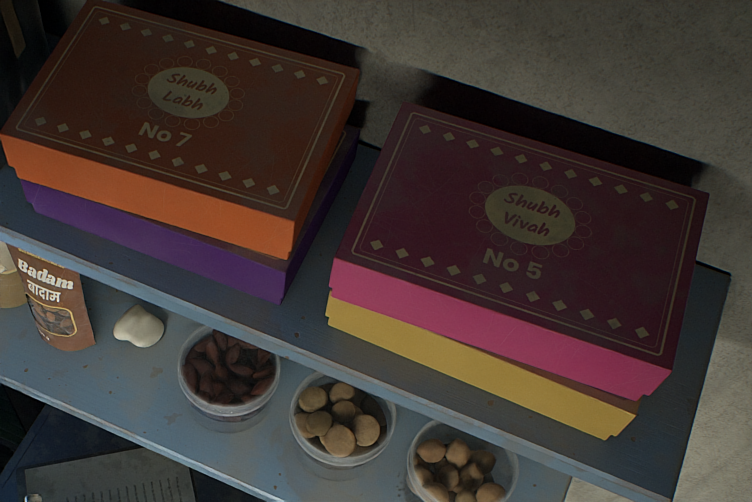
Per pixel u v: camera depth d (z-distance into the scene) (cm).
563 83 65.1
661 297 59.4
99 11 71.3
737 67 58.4
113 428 103.4
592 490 112.1
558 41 62.5
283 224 62.5
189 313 71.8
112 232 71.7
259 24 73.1
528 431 66.1
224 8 73.3
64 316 101.6
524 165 64.5
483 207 62.7
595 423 64.0
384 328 66.3
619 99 64.2
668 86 61.7
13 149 66.3
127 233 70.9
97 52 69.2
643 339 57.9
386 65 70.9
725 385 84.7
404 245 61.1
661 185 63.8
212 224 65.5
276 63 68.9
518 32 63.3
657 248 61.3
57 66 68.5
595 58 62.3
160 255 72.1
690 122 63.2
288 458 101.5
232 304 70.9
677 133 64.4
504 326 59.6
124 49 69.4
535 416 66.7
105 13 71.2
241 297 71.2
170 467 145.6
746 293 74.1
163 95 67.2
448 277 60.0
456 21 64.8
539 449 65.7
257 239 65.2
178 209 65.4
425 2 64.6
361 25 68.7
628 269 60.4
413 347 66.6
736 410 87.1
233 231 65.4
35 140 65.0
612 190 63.6
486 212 62.5
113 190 66.3
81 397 104.8
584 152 69.5
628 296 59.4
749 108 60.4
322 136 65.6
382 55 70.2
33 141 65.0
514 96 68.0
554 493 100.0
